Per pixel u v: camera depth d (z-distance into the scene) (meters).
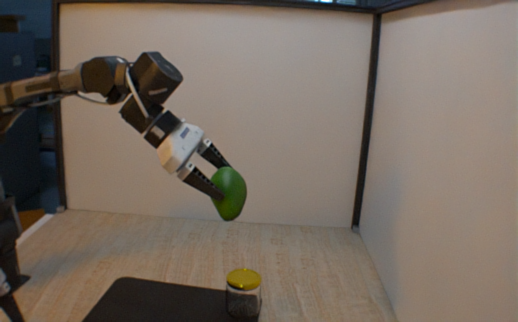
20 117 3.023
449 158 0.660
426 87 0.777
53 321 0.760
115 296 0.862
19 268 0.865
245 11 1.143
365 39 1.156
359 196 1.257
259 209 1.289
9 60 2.800
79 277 0.925
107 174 1.269
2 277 0.593
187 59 1.179
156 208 1.294
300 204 1.282
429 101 0.759
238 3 1.119
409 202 0.841
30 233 1.117
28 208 3.086
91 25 1.156
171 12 1.146
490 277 0.500
